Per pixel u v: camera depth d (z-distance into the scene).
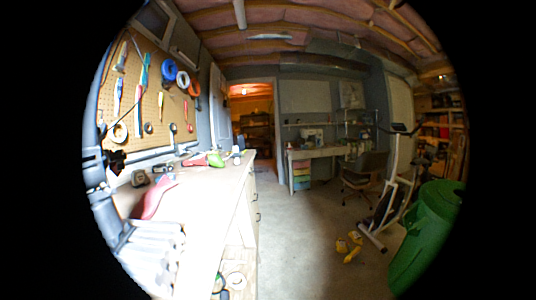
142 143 0.480
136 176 0.313
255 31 1.241
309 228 1.191
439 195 0.253
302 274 0.650
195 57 1.049
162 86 0.622
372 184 1.291
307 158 2.070
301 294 0.475
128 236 0.071
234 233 0.761
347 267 0.615
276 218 1.429
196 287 0.076
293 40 1.430
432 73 0.982
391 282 0.279
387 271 0.416
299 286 0.545
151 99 0.534
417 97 2.484
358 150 2.161
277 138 2.342
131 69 0.314
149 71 0.461
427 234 0.214
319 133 2.137
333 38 1.141
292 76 2.223
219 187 0.385
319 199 1.768
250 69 2.136
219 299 0.311
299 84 2.242
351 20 0.858
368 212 1.218
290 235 1.120
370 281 0.410
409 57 1.189
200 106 1.215
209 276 0.113
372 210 1.229
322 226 1.188
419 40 0.646
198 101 1.163
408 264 0.241
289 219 1.391
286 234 1.140
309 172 2.042
